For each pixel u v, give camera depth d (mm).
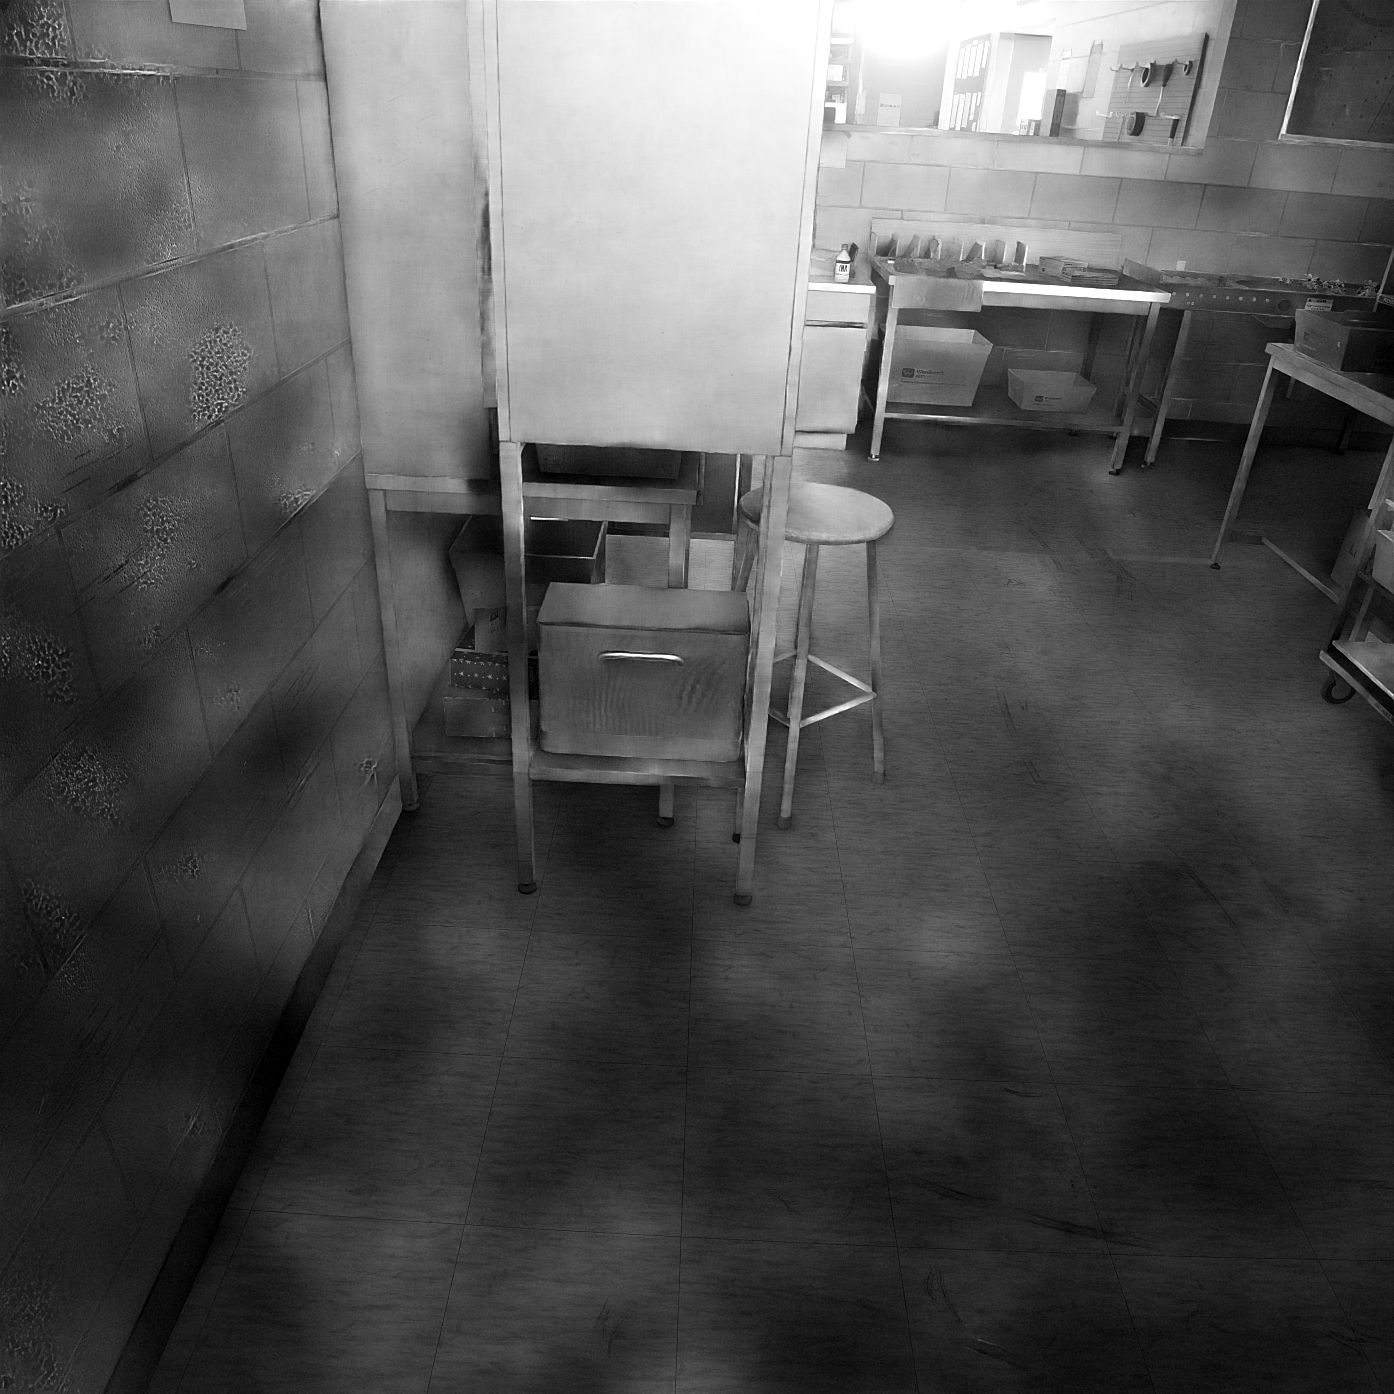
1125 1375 1321
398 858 2167
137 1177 1221
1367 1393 1305
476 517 2743
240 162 1351
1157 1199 1548
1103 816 2413
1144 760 2634
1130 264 4839
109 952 1143
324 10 1568
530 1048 1751
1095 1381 1313
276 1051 1638
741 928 2032
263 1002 1588
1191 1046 1815
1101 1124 1664
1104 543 3987
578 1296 1386
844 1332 1359
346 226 1721
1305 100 4633
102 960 1129
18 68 900
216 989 1420
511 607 1785
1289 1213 1533
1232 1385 1312
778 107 1404
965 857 2257
